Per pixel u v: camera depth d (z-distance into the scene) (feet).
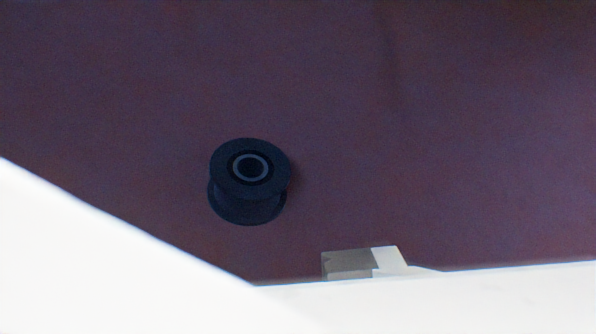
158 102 1.098
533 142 1.132
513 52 1.227
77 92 1.092
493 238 1.035
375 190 1.056
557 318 0.425
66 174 1.018
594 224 1.065
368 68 1.176
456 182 1.078
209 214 1.008
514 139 1.131
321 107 1.125
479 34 1.241
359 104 1.136
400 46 1.208
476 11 1.269
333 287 0.479
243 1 1.224
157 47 1.153
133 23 1.174
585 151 1.133
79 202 0.997
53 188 1.004
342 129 1.107
